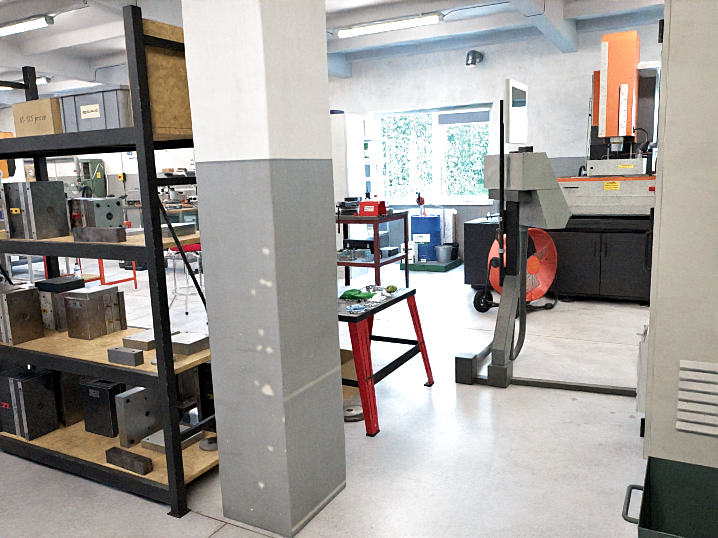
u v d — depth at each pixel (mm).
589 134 7211
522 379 3617
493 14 6563
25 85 3084
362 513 2336
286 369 2102
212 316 2193
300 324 2163
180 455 2347
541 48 7308
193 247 5253
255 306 2088
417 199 7760
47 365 2617
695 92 1646
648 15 6562
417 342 3680
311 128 2166
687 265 1725
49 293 3007
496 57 7579
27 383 2829
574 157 7334
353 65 8536
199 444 2729
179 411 3066
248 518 2276
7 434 2938
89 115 2400
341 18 6385
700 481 1728
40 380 2886
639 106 6040
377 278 5872
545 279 5528
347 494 2476
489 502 2381
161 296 2222
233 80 1974
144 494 2445
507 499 2398
